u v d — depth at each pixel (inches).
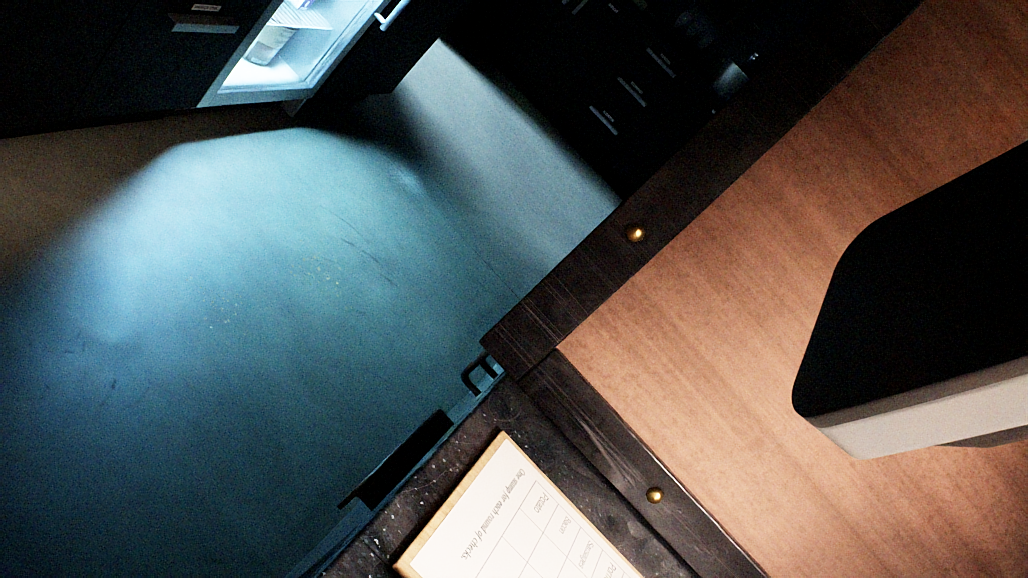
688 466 22.33
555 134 203.53
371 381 80.52
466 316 104.36
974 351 1.98
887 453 2.43
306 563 41.41
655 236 20.92
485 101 178.55
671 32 208.02
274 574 55.76
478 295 110.94
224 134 91.11
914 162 18.85
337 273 89.28
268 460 63.16
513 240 133.92
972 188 2.43
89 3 55.25
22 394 49.51
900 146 18.86
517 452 20.24
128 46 63.81
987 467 19.94
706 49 206.58
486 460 19.05
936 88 18.28
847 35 18.44
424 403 84.58
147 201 73.04
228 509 56.78
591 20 196.53
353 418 74.59
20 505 44.20
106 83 65.38
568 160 195.04
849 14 18.30
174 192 77.08
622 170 203.22
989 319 2.00
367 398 78.18
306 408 70.77
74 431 50.99
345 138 114.10
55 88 59.87
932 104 18.40
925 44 18.11
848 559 21.64
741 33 203.10
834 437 2.52
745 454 21.79
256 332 72.65
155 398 58.60
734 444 21.81
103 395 54.95
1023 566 20.20
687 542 22.66
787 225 20.11
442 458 18.22
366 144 117.88
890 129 18.84
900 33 18.23
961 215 2.40
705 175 20.21
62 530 45.39
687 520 22.50
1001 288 2.02
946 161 18.61
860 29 18.31
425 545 15.49
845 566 21.71
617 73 197.90
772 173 19.92
